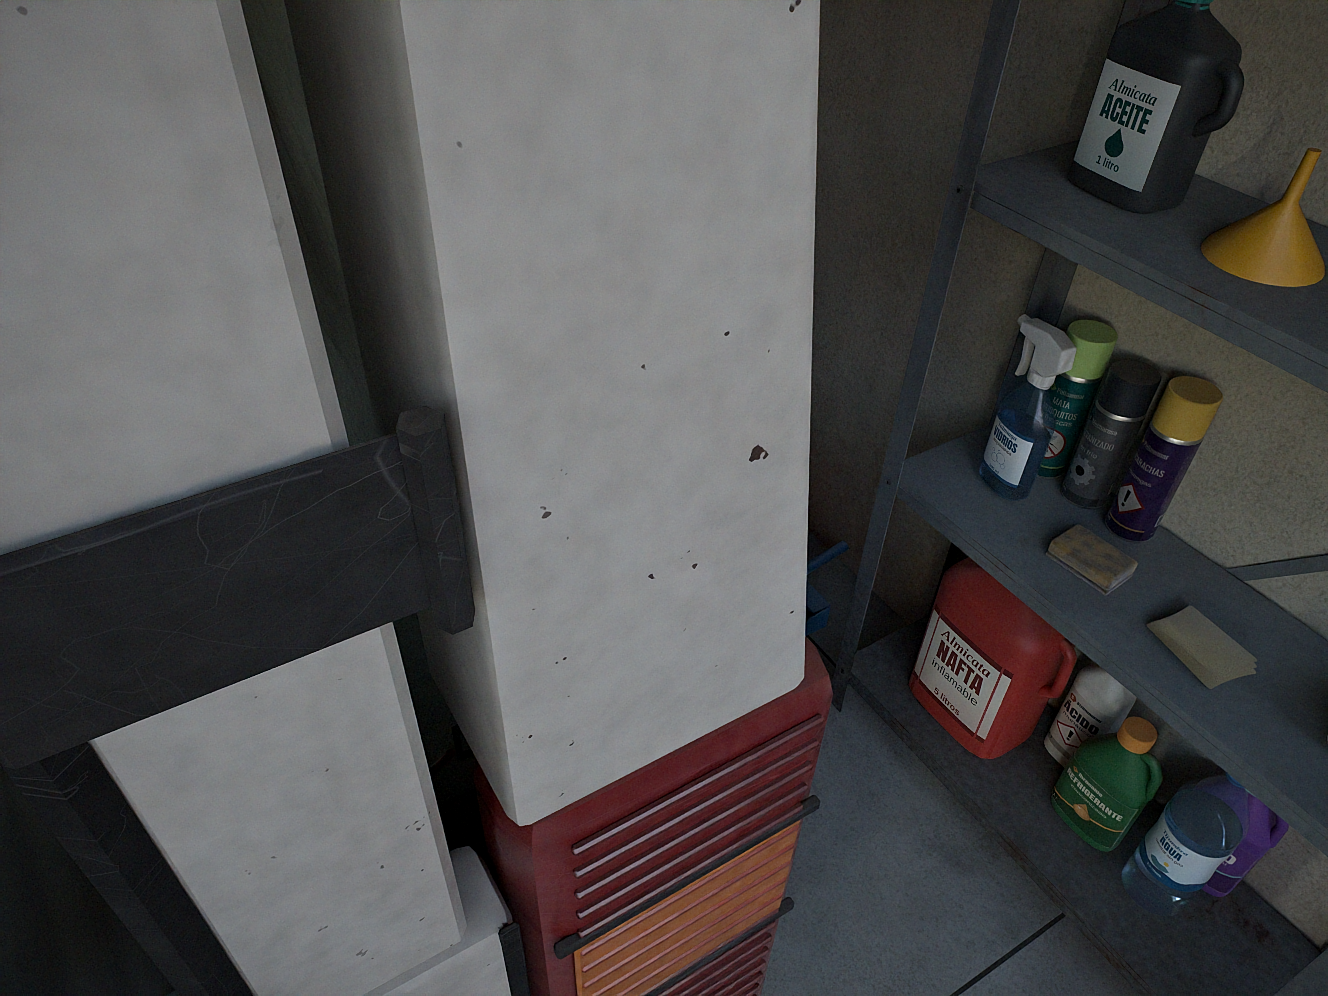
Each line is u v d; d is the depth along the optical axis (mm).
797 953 1447
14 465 158
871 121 1569
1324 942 1347
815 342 1902
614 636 269
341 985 312
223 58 139
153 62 135
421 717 891
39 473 161
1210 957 1338
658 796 339
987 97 1045
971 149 1087
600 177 179
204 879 245
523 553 229
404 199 172
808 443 266
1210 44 934
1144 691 1139
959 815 1629
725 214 200
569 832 324
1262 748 1063
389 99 159
